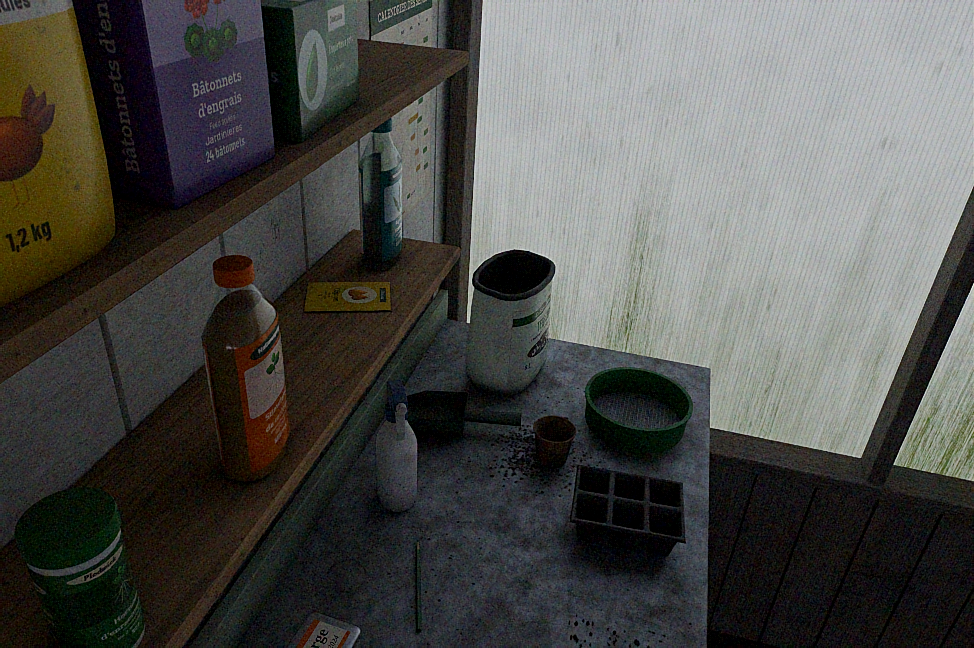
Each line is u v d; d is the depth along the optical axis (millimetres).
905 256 1612
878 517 1841
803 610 2048
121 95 489
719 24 1488
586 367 1686
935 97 1454
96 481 711
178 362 838
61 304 406
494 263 1600
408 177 1467
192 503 694
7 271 392
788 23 1457
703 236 1705
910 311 1667
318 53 672
